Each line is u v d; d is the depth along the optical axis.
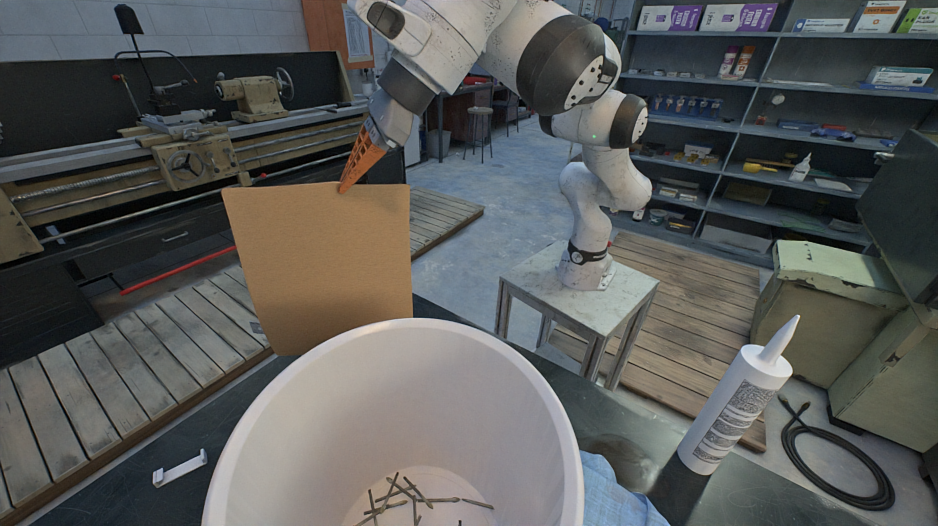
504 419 0.387
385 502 0.456
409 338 0.397
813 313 1.554
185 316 1.954
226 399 0.601
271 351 1.839
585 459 0.511
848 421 1.506
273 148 2.601
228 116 2.789
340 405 0.396
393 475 0.500
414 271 2.512
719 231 2.717
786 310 1.608
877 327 1.447
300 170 3.299
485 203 3.528
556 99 0.378
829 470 1.394
